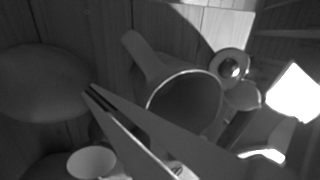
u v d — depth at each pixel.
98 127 0.212
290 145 0.055
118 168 0.313
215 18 0.238
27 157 0.232
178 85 0.250
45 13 0.164
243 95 0.253
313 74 2.063
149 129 0.064
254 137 0.449
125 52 0.213
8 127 0.203
